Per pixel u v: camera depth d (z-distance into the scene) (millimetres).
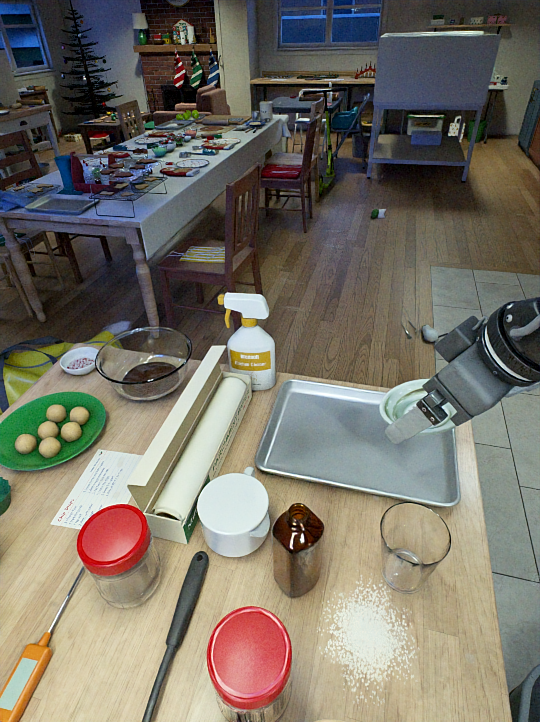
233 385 841
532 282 3137
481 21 6109
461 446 785
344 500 703
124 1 7224
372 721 481
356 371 2396
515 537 1613
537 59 6343
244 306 812
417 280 3204
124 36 7528
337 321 2797
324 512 687
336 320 2806
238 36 6639
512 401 2179
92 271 3459
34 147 4793
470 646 536
